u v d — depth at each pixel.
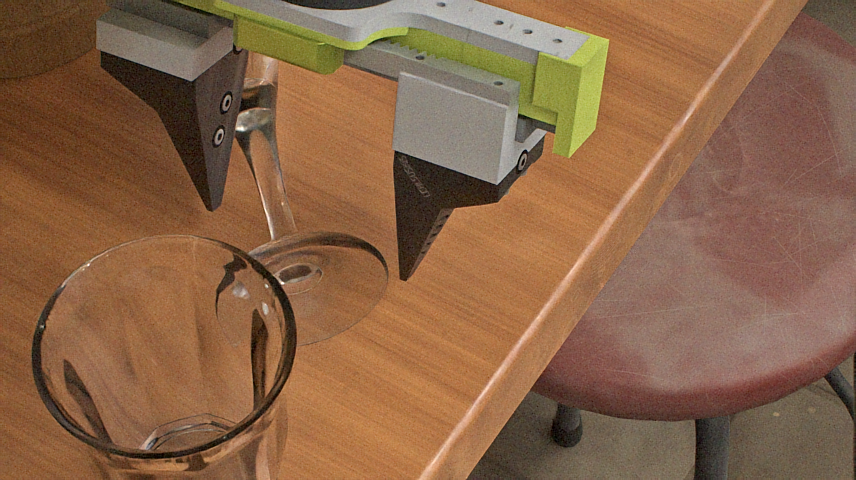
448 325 0.773
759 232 1.180
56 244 0.800
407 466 0.744
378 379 0.763
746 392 1.149
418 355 0.767
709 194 1.194
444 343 0.769
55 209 0.809
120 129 0.827
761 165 1.203
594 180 0.803
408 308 0.778
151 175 0.815
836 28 2.031
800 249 1.174
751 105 1.226
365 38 0.689
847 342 1.161
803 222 1.183
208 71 0.744
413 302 0.779
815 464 1.791
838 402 1.824
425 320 0.775
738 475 1.790
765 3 0.844
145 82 0.749
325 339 0.773
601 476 1.796
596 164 0.807
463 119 0.694
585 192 0.801
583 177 0.804
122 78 0.753
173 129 0.760
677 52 0.833
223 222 0.802
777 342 1.151
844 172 1.199
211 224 0.801
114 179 0.815
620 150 0.810
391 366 0.765
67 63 0.845
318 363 0.768
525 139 0.702
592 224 0.793
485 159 0.698
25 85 0.841
